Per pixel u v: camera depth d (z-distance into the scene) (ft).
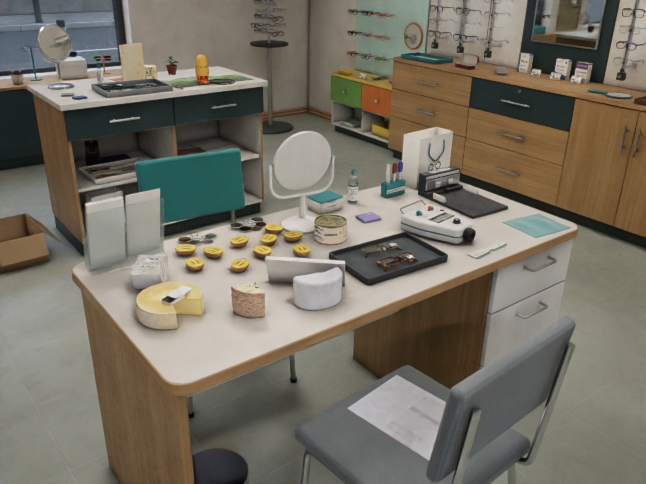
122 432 6.056
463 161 15.245
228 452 5.971
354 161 17.077
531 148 13.635
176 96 11.310
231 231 6.750
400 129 16.710
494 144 14.392
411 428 5.317
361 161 17.088
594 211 12.807
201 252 6.274
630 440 7.462
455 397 3.811
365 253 6.270
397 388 5.799
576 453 7.251
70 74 16.141
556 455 7.216
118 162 12.178
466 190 7.909
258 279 5.786
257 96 12.400
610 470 7.022
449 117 15.264
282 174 6.561
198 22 18.643
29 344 9.018
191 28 18.576
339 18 19.678
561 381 4.688
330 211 7.284
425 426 5.343
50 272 11.001
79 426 7.505
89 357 8.761
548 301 7.255
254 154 13.047
